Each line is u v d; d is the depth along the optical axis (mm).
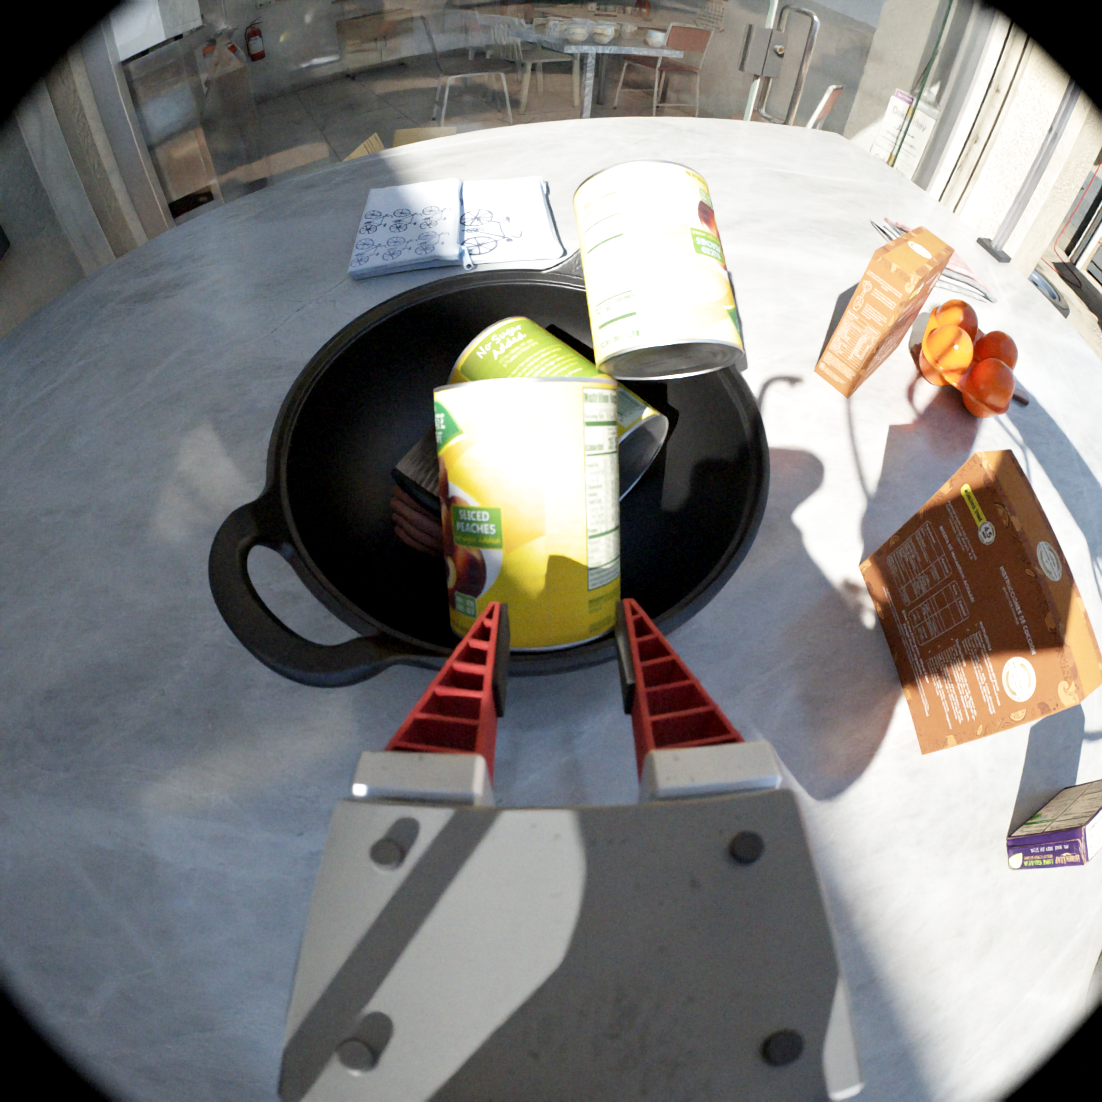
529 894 76
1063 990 162
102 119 455
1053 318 549
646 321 225
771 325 420
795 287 454
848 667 286
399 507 262
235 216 505
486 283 309
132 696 254
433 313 312
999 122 1064
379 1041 53
